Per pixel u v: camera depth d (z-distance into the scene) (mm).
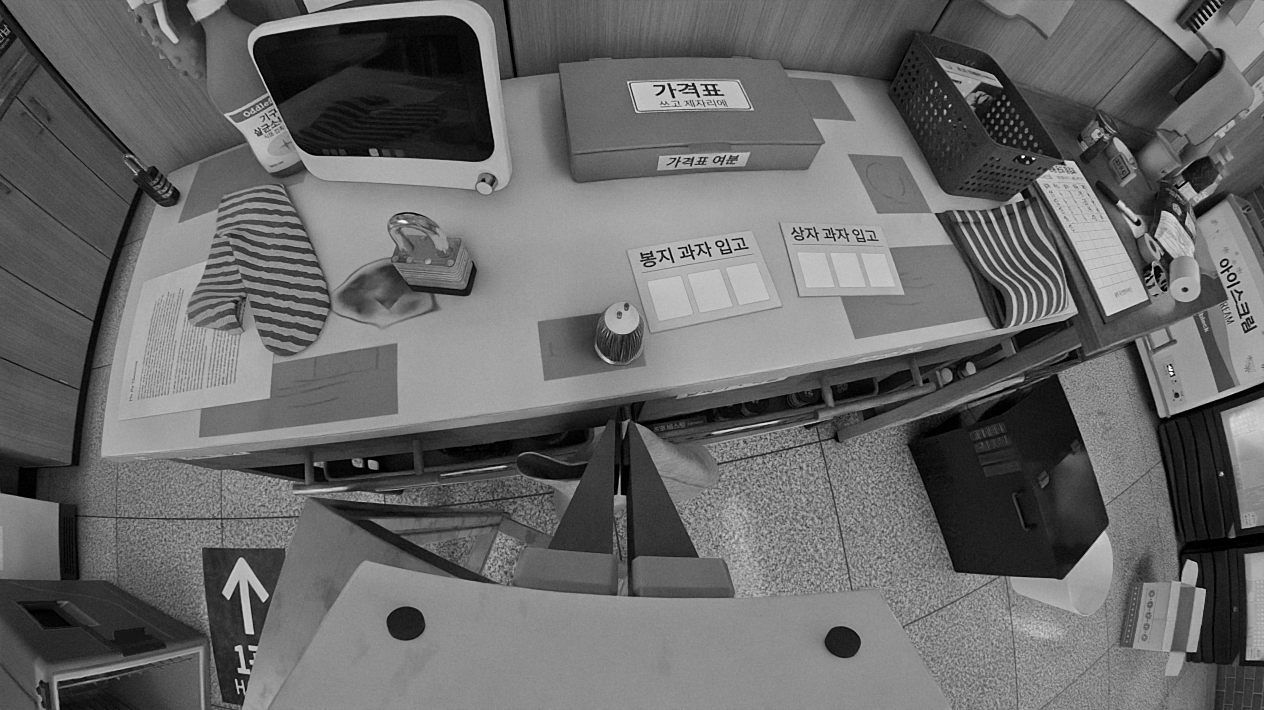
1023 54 457
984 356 1151
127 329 327
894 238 421
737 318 375
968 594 1072
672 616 68
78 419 989
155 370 316
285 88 291
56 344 881
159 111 323
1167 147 554
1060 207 491
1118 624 1005
